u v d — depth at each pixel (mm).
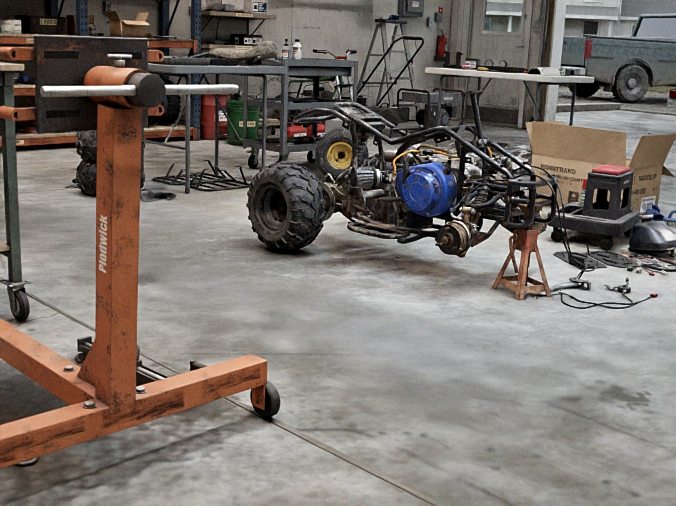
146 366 2220
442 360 2483
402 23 9193
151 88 1484
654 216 4796
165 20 7580
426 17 10231
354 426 2028
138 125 1574
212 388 1885
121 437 1916
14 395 2107
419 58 10290
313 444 1926
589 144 4721
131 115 1557
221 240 3834
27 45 6806
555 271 3551
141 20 7039
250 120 7234
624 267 3661
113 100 1530
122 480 1729
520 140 8735
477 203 3164
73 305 2830
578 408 2183
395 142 3489
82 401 1785
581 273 3411
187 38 7884
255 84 8571
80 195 4750
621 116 13058
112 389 1692
